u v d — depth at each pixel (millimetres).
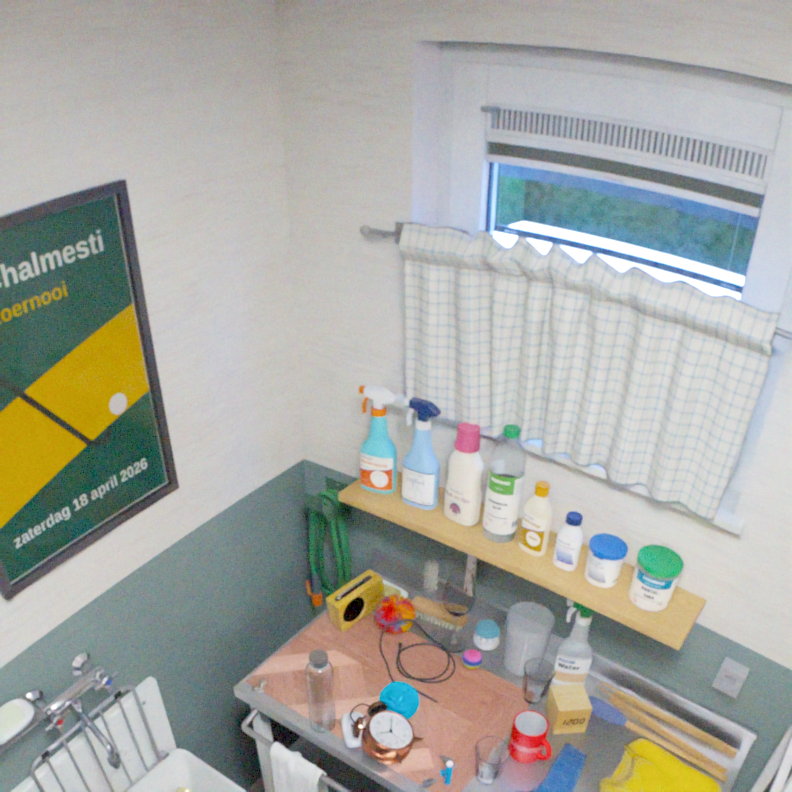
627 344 1222
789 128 871
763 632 1450
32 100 936
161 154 1182
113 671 1828
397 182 1303
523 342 1330
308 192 1437
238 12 1098
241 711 2401
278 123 1337
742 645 1506
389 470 1716
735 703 1611
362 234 1377
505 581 1856
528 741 1609
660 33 834
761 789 1656
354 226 1435
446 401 1550
